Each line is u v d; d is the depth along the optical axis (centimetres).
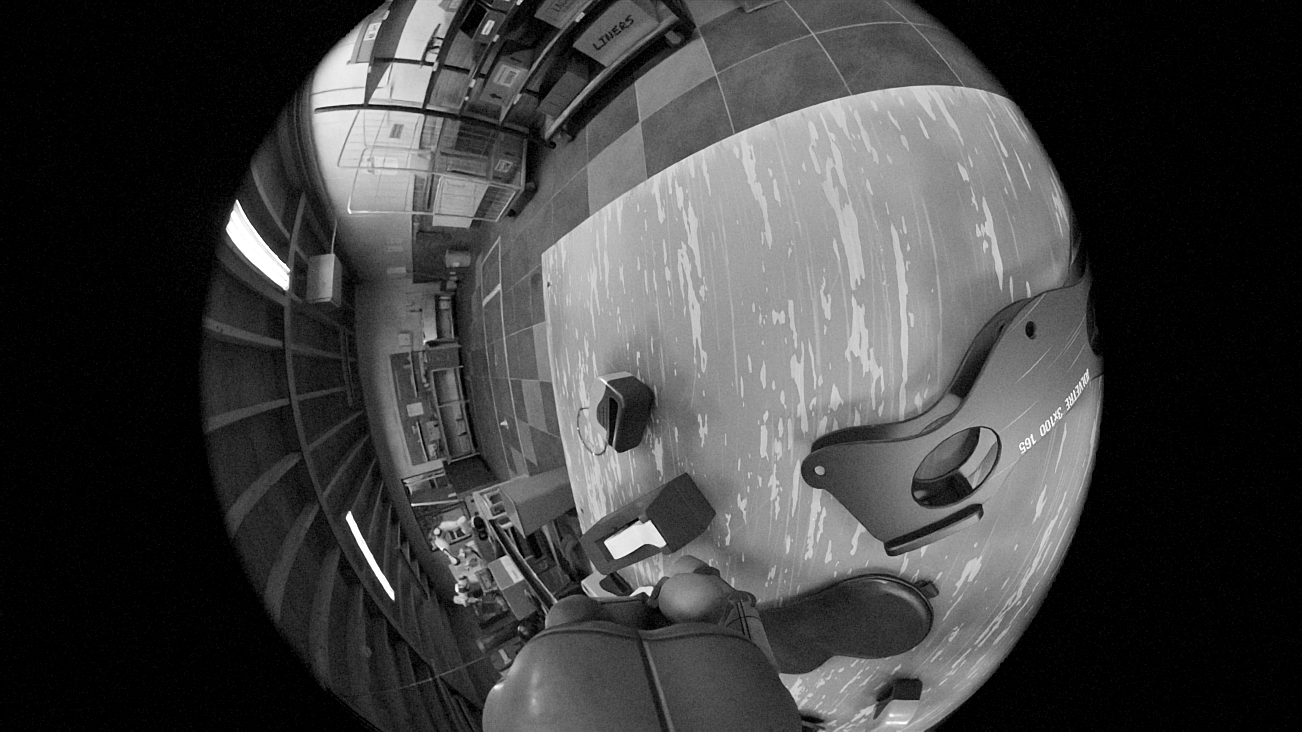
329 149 80.0
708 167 15.8
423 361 518.7
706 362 18.9
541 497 162.8
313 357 200.1
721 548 20.2
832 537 13.6
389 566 280.7
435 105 104.2
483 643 100.2
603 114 124.4
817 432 14.1
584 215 149.2
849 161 9.8
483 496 264.3
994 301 6.1
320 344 226.3
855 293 11.5
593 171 138.0
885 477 8.8
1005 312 5.5
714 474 19.8
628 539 20.2
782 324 14.8
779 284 14.5
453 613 448.0
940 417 8.6
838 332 12.6
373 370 422.3
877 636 9.4
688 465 21.5
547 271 33.2
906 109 6.1
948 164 5.9
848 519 12.8
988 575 5.1
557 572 327.9
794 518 15.5
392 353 458.7
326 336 251.0
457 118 94.4
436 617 362.6
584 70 100.7
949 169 5.9
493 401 365.8
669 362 21.3
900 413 10.6
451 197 235.8
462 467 514.8
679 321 20.0
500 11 38.1
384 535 301.1
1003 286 5.5
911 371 10.0
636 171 115.6
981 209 5.4
